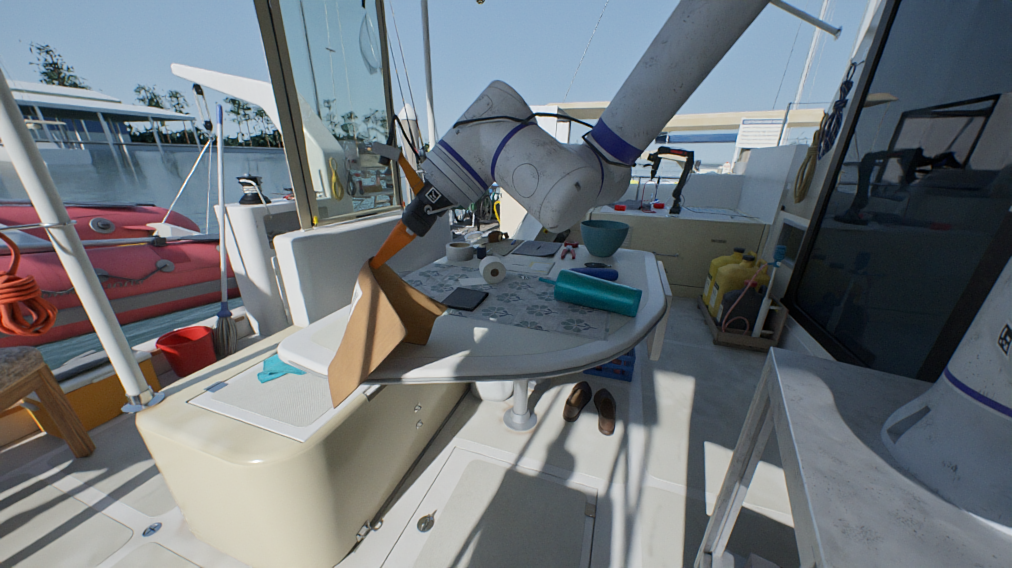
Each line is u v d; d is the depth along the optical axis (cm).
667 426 146.2
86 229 235.4
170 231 257.8
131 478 118.3
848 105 180.6
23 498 110.8
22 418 134.0
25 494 112.1
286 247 117.9
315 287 125.4
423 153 374.0
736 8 37.2
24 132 65.1
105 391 140.8
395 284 55.5
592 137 50.7
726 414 153.9
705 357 198.6
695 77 42.3
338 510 89.8
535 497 114.4
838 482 39.1
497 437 138.7
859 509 36.1
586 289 81.1
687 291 283.4
